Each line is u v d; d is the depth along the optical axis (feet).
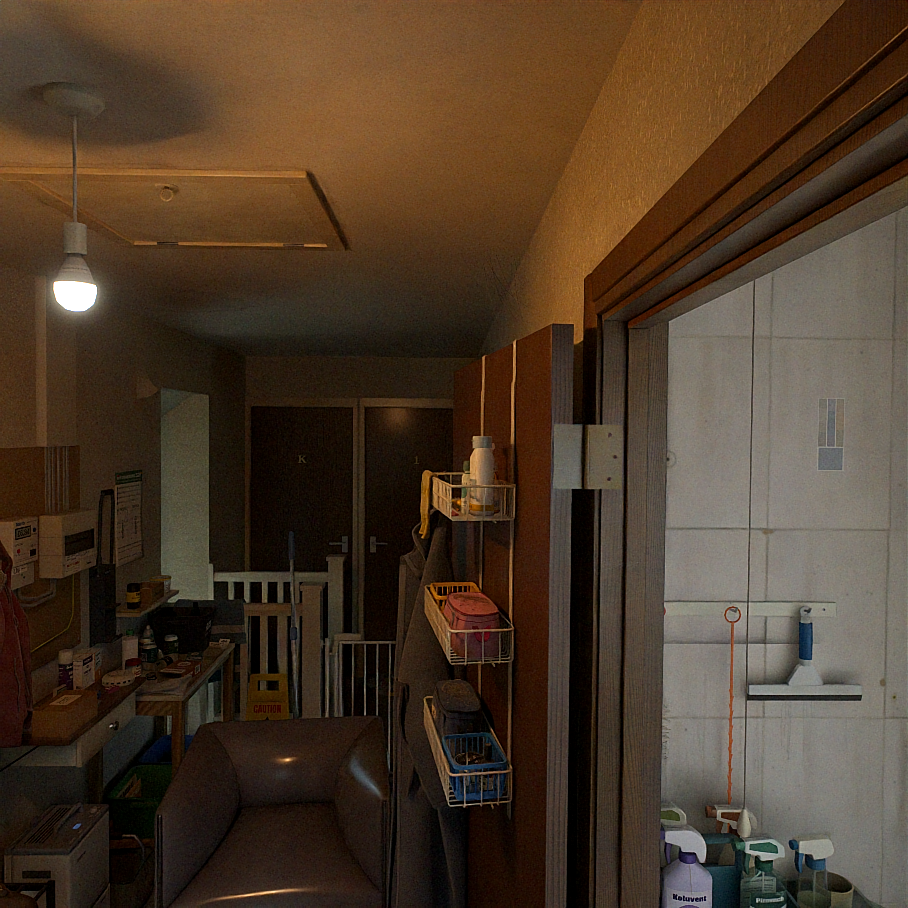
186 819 7.498
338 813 8.284
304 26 3.327
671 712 5.522
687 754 5.534
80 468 9.950
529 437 4.261
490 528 5.324
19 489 8.412
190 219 6.335
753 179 1.886
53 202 5.804
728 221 2.125
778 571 5.508
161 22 3.305
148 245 7.141
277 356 18.248
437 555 6.112
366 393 18.317
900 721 5.558
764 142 1.784
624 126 3.410
